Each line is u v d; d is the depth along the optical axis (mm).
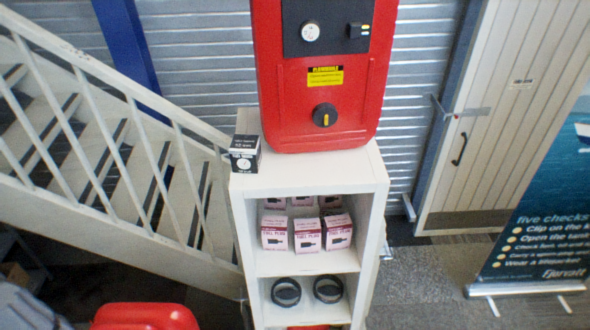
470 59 2067
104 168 1915
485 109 2291
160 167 2189
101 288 2851
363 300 1358
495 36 1991
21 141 1787
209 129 1388
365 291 1317
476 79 2159
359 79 896
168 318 1179
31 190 1543
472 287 2675
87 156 1987
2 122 2499
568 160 1881
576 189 2030
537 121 2389
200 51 2237
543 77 2174
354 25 771
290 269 1229
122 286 2859
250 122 1174
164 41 2186
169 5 2054
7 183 1500
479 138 2454
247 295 2158
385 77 908
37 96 2104
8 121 2496
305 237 1207
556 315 2625
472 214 2967
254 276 1218
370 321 2613
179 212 2172
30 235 3252
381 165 1008
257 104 2502
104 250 1811
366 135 1013
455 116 2262
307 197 1401
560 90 2239
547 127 2422
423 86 2475
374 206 1018
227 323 2623
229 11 2094
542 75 2173
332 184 956
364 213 1126
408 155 2875
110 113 2232
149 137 2363
